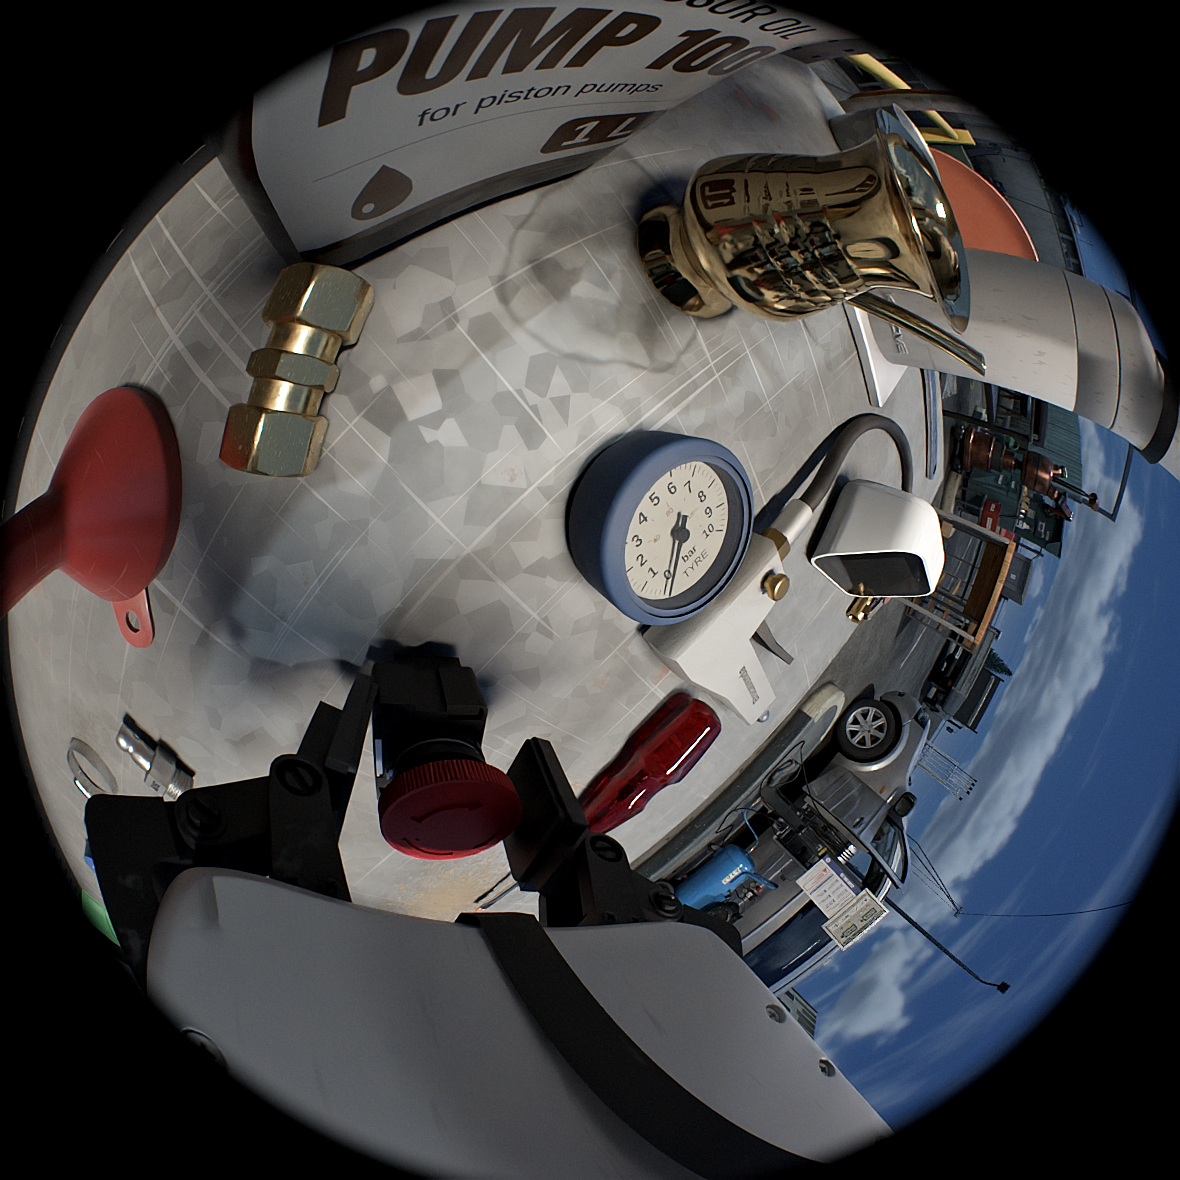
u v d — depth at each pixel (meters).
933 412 0.250
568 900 0.076
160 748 0.071
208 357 0.051
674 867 2.599
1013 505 2.341
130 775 0.060
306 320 0.051
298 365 0.057
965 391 2.589
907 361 0.165
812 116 0.074
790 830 3.239
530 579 0.139
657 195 0.091
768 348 0.145
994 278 0.068
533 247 0.087
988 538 1.391
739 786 2.571
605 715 0.191
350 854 0.147
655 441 0.114
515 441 0.115
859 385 0.189
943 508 2.966
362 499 0.098
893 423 0.210
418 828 0.076
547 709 0.170
